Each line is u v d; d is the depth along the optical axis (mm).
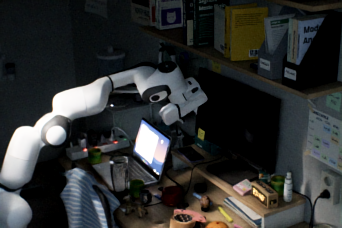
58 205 4077
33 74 4338
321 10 1961
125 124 3294
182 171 2927
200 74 2729
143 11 3379
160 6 2909
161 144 2821
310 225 2433
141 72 2307
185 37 2661
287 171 2551
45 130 2111
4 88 4251
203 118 2754
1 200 2153
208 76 2680
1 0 4064
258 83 2605
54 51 4374
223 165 2719
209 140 2737
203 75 2711
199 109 2771
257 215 2475
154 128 2896
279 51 2172
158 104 3374
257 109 2430
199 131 2793
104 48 3952
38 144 2179
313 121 2347
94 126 3655
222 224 2302
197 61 2965
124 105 3311
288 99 2454
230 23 2387
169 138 2770
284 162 2557
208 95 2698
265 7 2384
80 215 2611
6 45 4171
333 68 2150
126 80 2331
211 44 2661
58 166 4372
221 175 2626
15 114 4352
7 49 4182
